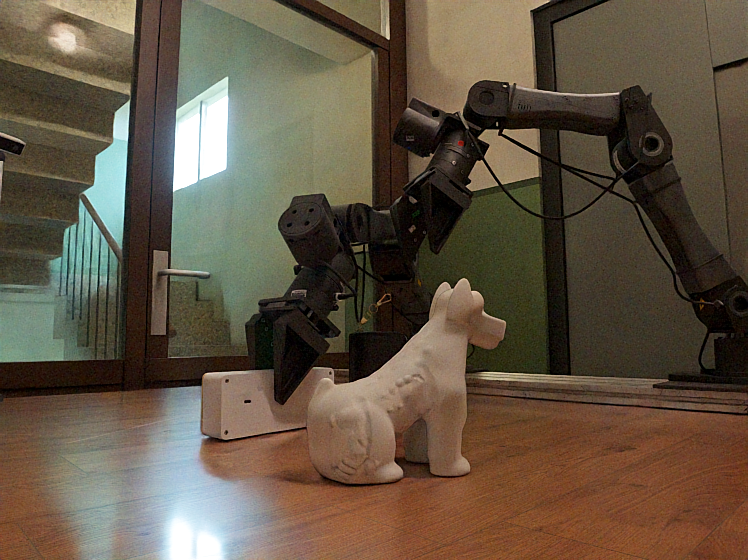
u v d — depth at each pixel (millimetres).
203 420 600
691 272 785
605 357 1600
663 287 1499
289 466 468
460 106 2009
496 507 349
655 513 329
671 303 1481
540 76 1804
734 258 2623
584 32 1712
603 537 292
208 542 292
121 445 556
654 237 1525
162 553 275
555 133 1753
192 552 277
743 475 409
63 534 300
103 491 387
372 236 811
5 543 284
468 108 831
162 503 361
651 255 1528
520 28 1847
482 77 1947
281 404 632
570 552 273
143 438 596
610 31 1652
